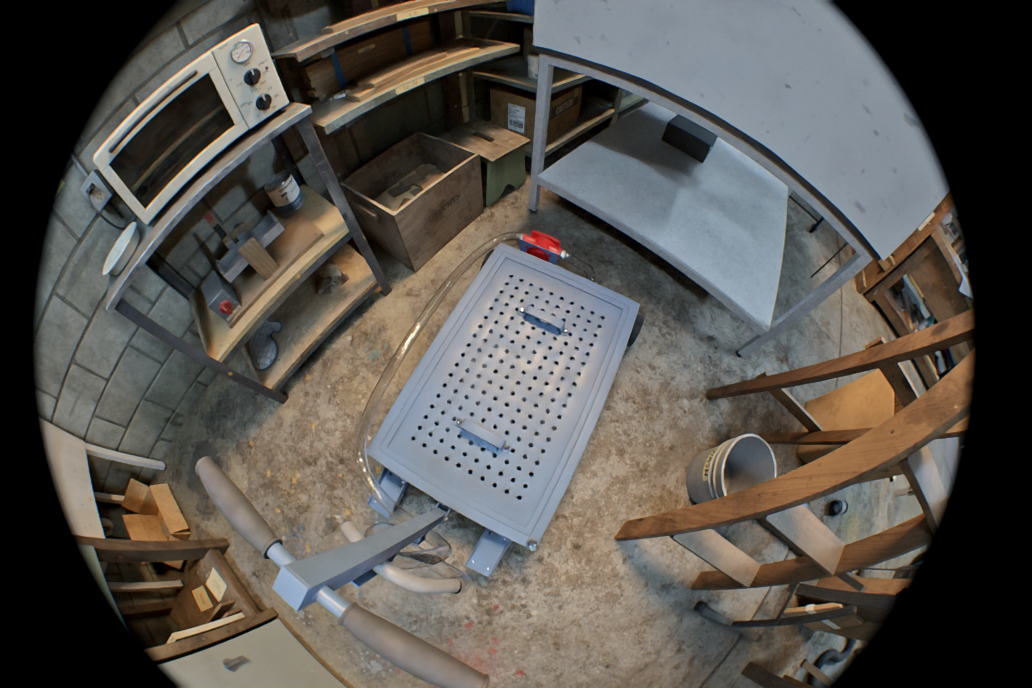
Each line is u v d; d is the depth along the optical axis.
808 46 0.226
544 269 1.035
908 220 0.259
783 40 0.260
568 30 0.588
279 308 1.059
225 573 0.635
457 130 1.273
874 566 0.560
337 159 0.988
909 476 0.141
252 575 0.735
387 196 1.239
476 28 0.991
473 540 0.860
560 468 0.784
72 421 0.347
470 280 1.236
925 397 0.139
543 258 1.077
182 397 0.919
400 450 0.806
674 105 0.612
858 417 0.630
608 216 1.104
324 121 0.626
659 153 1.297
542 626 0.735
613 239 1.332
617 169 1.212
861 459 0.226
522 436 0.824
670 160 1.277
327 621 0.702
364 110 0.673
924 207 0.196
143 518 0.639
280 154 0.801
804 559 0.411
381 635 0.164
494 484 0.864
